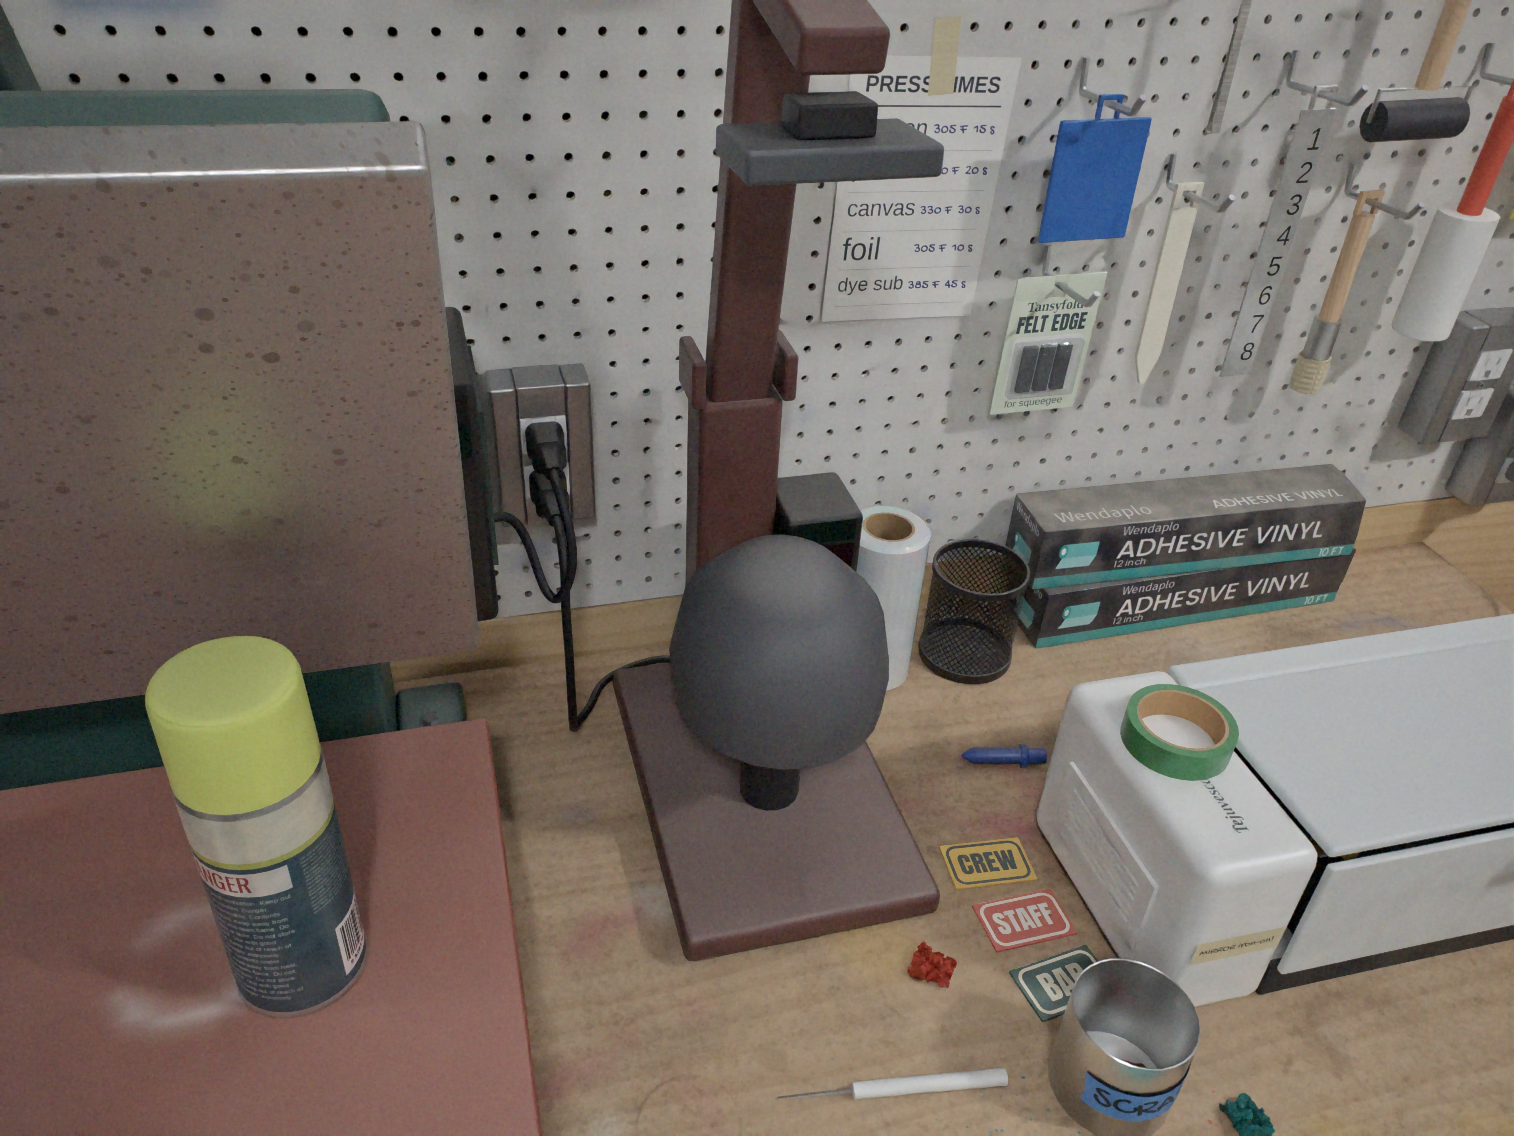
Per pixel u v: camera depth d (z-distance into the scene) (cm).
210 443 46.2
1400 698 81.5
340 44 71.9
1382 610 114.7
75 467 45.8
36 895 66.3
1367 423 113.4
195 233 36.5
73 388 41.7
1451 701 81.5
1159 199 93.6
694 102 79.3
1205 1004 76.9
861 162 56.8
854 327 92.5
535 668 102.2
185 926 65.0
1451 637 87.6
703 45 77.4
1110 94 82.0
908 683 102.8
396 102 74.6
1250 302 95.3
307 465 48.8
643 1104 71.1
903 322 93.4
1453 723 79.7
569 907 82.3
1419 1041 77.2
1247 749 76.8
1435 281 97.7
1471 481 118.1
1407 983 80.7
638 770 89.5
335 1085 58.1
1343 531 109.0
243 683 51.4
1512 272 107.2
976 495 105.7
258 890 55.2
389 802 72.7
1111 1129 70.1
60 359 40.3
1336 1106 73.3
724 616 74.2
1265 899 71.0
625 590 101.5
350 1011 61.3
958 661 102.0
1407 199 99.5
